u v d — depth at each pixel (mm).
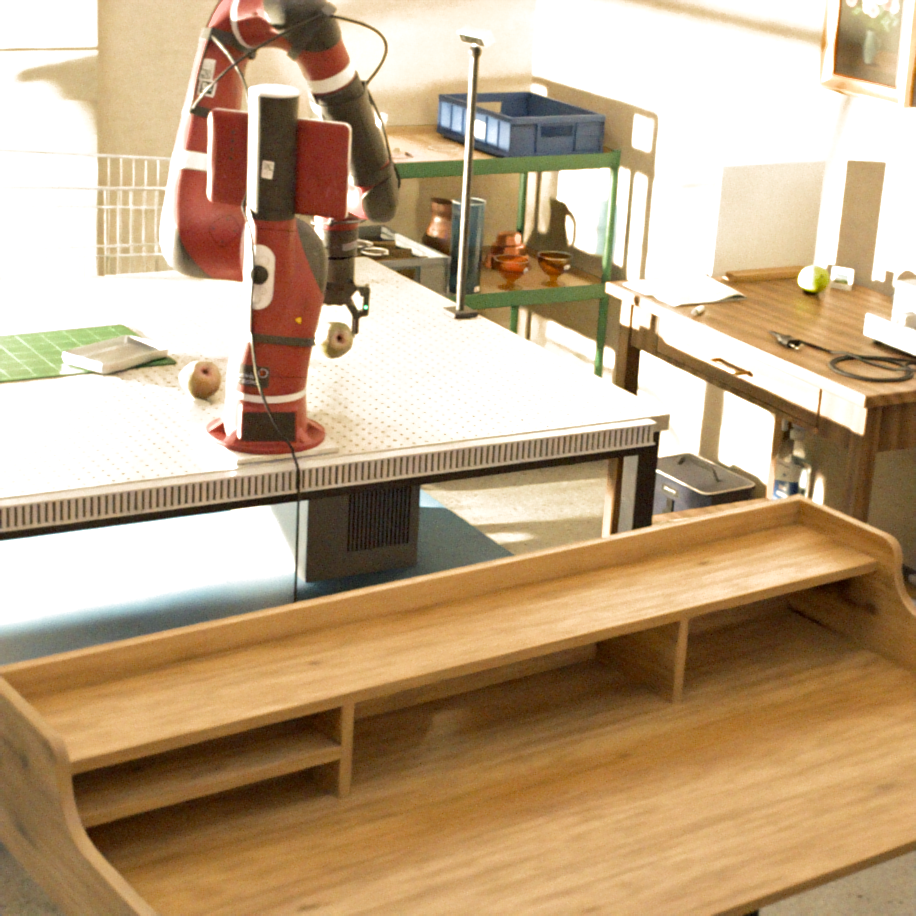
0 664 3634
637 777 2276
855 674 2579
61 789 1933
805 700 2496
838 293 4459
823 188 4665
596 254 5556
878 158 4485
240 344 3350
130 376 3762
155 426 3490
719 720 2428
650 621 2395
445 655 2255
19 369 3755
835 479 4744
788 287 4486
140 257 5320
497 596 2427
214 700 2113
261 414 3352
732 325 4137
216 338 4045
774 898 2059
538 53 5709
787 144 4764
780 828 2183
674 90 5145
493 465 3532
